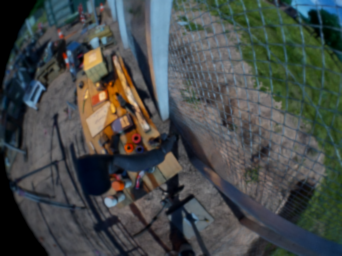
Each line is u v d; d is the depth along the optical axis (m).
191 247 1.076
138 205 1.224
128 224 1.055
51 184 0.695
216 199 1.541
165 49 0.711
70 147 1.126
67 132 1.172
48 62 0.849
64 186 0.843
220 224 1.394
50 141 0.947
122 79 0.991
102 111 0.846
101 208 1.006
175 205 1.370
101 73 0.891
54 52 0.952
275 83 2.919
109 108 0.877
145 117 0.956
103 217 0.956
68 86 1.395
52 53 0.851
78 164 0.173
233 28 3.437
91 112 0.810
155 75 0.878
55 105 1.171
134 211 1.170
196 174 1.614
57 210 0.552
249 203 0.837
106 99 0.891
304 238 0.389
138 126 0.912
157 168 0.838
